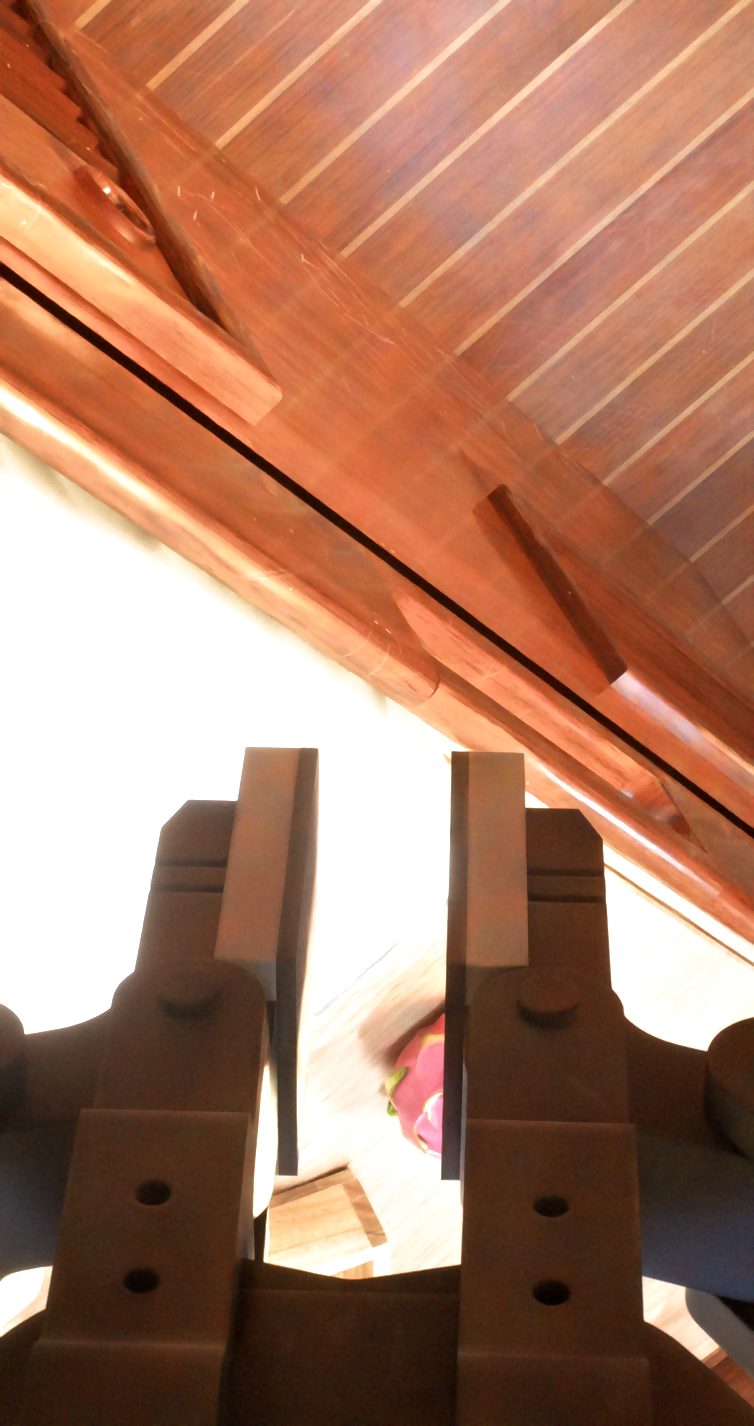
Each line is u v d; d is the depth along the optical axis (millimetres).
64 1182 218
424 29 1533
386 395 1417
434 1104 1302
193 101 1503
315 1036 1339
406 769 1062
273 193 1572
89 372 965
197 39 1475
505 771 253
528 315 1724
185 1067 213
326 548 1073
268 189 1569
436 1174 1477
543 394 1779
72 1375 173
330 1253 1395
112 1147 196
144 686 939
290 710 1000
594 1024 219
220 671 967
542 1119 208
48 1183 218
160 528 957
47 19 1255
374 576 1108
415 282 1666
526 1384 173
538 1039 217
